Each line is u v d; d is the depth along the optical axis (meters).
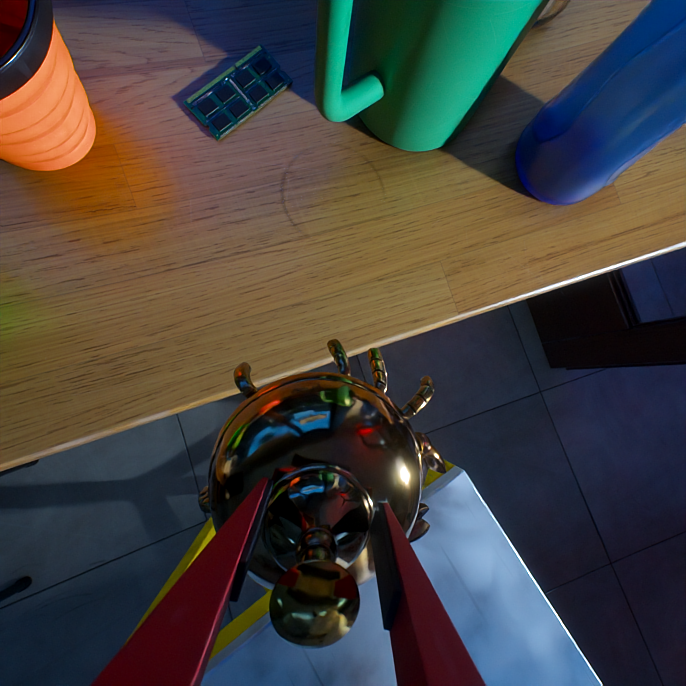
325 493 0.107
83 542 0.923
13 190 0.210
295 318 0.225
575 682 0.289
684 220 0.275
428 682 0.063
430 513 0.286
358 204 0.240
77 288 0.209
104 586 0.920
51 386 0.202
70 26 0.225
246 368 0.153
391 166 0.246
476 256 0.249
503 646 0.284
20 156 0.195
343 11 0.139
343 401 0.125
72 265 0.210
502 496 1.094
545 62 0.272
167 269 0.217
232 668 0.255
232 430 0.128
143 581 0.932
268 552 0.116
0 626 0.886
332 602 0.082
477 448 1.100
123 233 0.216
